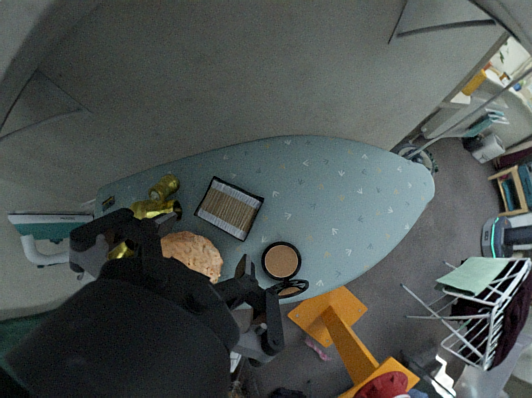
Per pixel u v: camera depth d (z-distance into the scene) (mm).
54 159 210
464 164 1170
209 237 315
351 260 288
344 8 125
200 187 341
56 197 348
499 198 1024
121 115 216
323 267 289
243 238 293
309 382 816
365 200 314
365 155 337
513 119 577
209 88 233
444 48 147
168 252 218
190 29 132
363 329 927
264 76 234
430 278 962
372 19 135
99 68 121
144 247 79
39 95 84
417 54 178
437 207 1099
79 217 309
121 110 206
